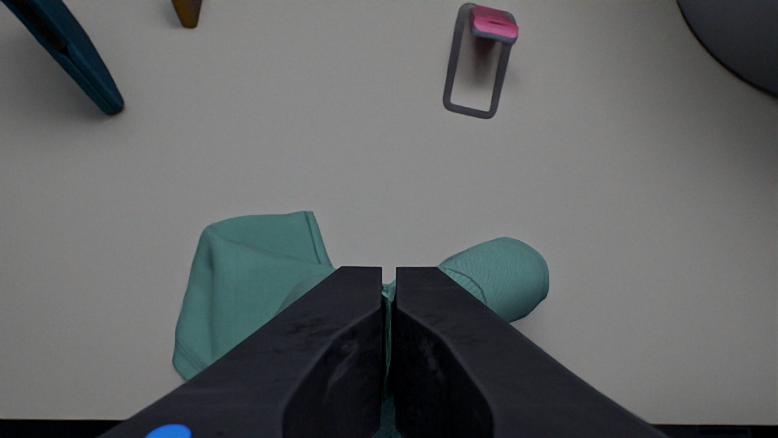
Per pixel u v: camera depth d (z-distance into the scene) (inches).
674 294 18.42
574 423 2.68
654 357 17.80
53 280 16.96
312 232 17.31
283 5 20.21
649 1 21.56
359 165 18.77
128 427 2.63
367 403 3.97
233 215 17.95
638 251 18.73
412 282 4.35
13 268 16.96
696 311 18.32
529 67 20.33
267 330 3.57
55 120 18.34
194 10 19.25
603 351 17.72
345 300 4.02
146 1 19.80
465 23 20.62
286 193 18.30
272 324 3.65
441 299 4.05
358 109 19.32
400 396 4.05
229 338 15.97
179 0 18.17
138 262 17.31
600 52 20.75
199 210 17.91
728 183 19.69
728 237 19.13
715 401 17.57
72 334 16.59
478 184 18.92
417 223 18.38
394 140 19.12
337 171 18.65
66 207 17.59
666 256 18.76
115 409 16.12
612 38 20.96
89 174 17.94
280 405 2.81
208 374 3.07
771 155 20.14
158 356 16.61
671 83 20.63
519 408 2.79
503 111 19.75
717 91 20.69
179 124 18.65
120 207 17.73
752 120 20.48
